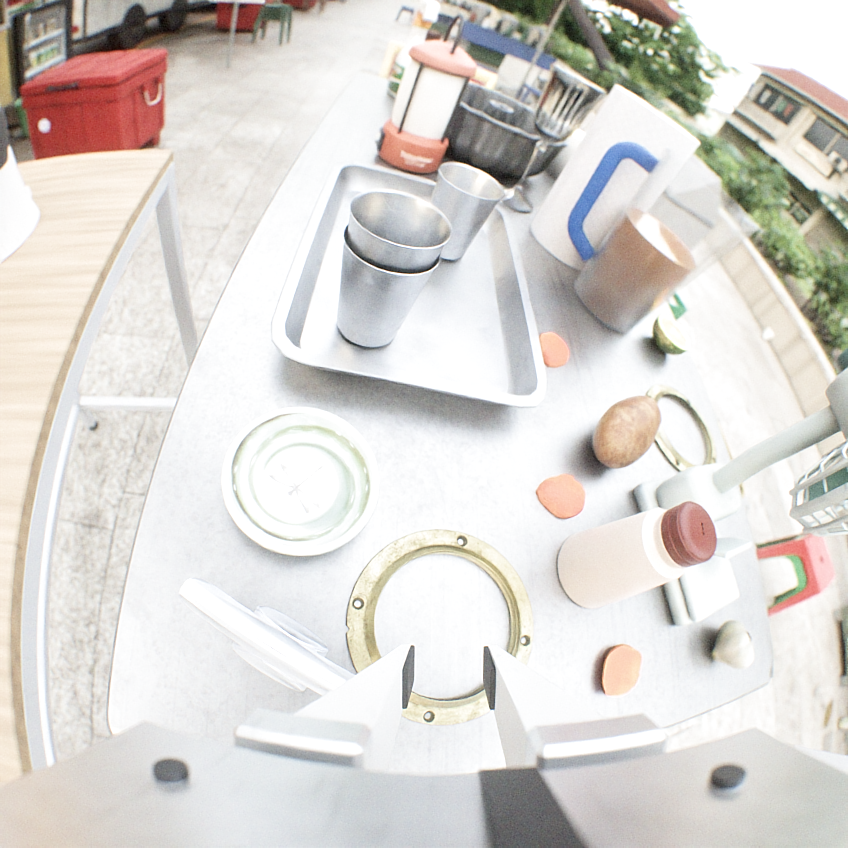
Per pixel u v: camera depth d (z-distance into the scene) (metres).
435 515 0.274
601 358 0.424
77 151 1.186
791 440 0.225
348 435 0.259
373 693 0.097
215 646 0.191
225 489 0.214
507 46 3.505
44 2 0.840
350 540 0.225
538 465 0.323
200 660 0.185
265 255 0.341
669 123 0.314
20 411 0.208
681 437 0.410
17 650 0.151
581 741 0.058
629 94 0.329
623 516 0.327
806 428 0.214
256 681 0.190
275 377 0.285
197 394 0.258
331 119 0.535
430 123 0.440
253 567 0.220
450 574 0.257
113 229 0.308
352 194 0.430
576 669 0.248
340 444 0.262
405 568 0.249
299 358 0.263
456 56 0.366
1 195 0.214
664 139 0.331
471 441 0.313
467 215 0.357
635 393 0.416
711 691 0.268
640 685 0.254
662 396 0.427
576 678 0.245
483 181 0.377
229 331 0.291
